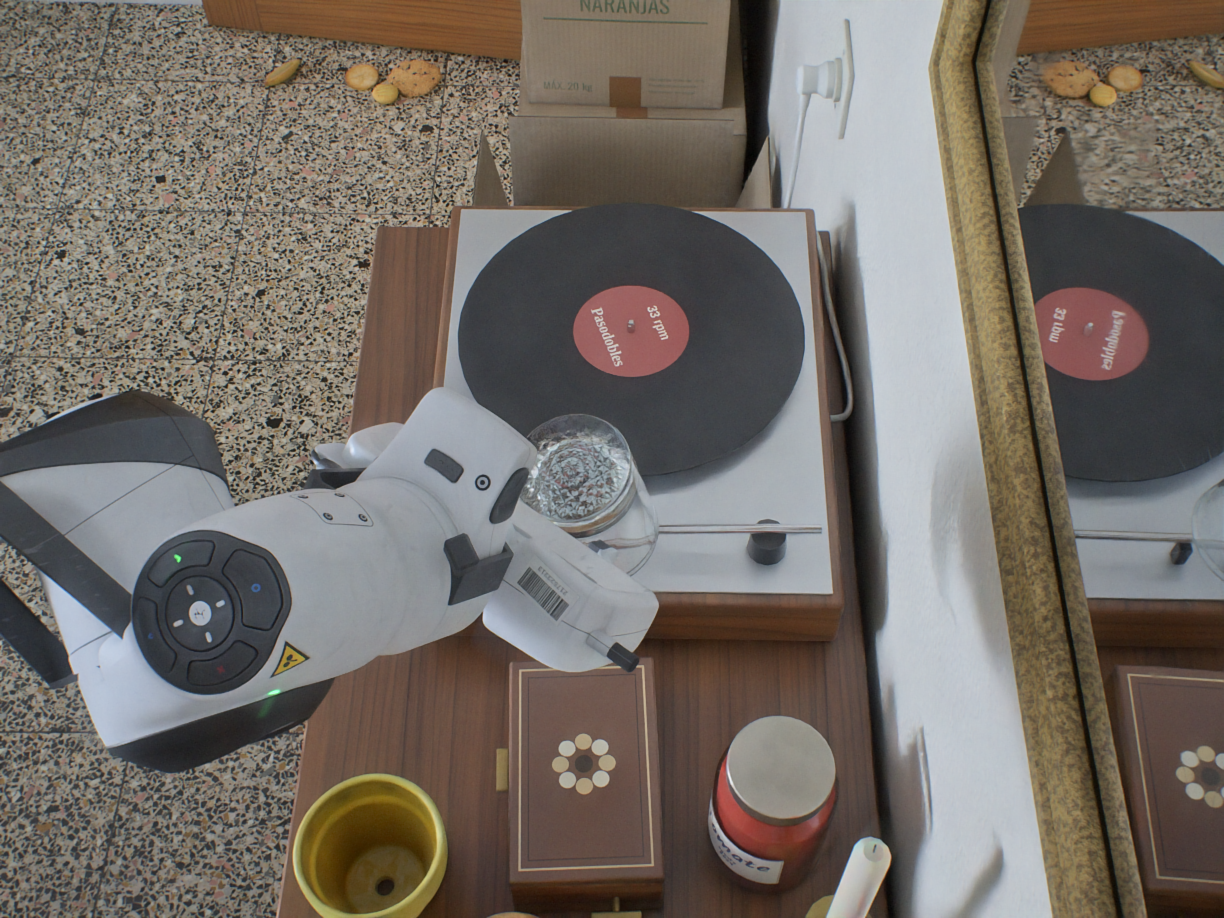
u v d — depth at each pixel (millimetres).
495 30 2749
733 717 1155
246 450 2324
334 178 2648
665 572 1138
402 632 690
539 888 1024
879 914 1070
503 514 728
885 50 1187
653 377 1221
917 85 1048
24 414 2366
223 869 1956
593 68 2178
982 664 830
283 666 609
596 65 2173
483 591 731
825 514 1166
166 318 2473
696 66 2162
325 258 2544
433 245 1430
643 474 1168
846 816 1110
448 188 2633
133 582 670
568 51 2153
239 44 2842
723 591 1128
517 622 776
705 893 1079
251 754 2044
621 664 759
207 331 2457
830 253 1420
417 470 726
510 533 784
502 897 1079
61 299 2497
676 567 1140
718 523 1162
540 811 1039
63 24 2874
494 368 1228
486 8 2710
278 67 2807
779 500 1173
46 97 2764
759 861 1010
